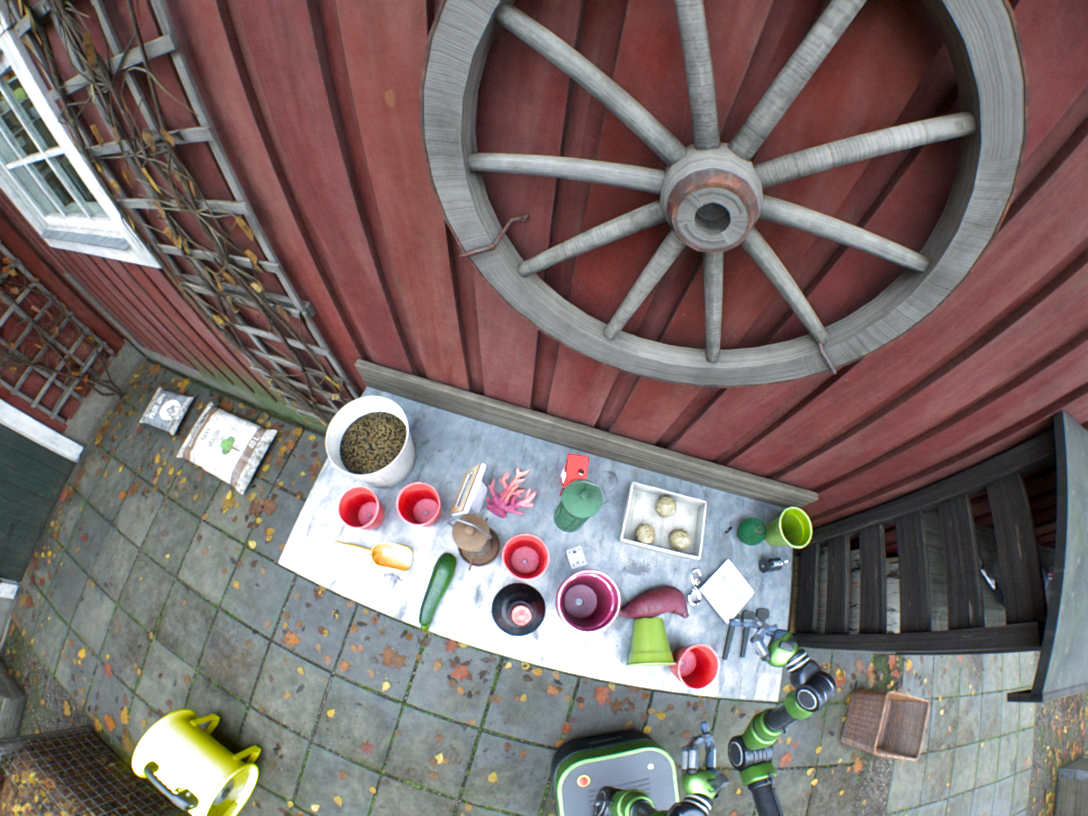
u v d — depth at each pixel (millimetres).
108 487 1429
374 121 388
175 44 242
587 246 440
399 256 606
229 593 1358
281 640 1313
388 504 910
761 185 303
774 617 868
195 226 621
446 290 658
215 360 1399
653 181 344
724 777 499
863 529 943
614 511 975
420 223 533
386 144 418
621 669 783
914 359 466
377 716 1238
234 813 778
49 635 924
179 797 600
